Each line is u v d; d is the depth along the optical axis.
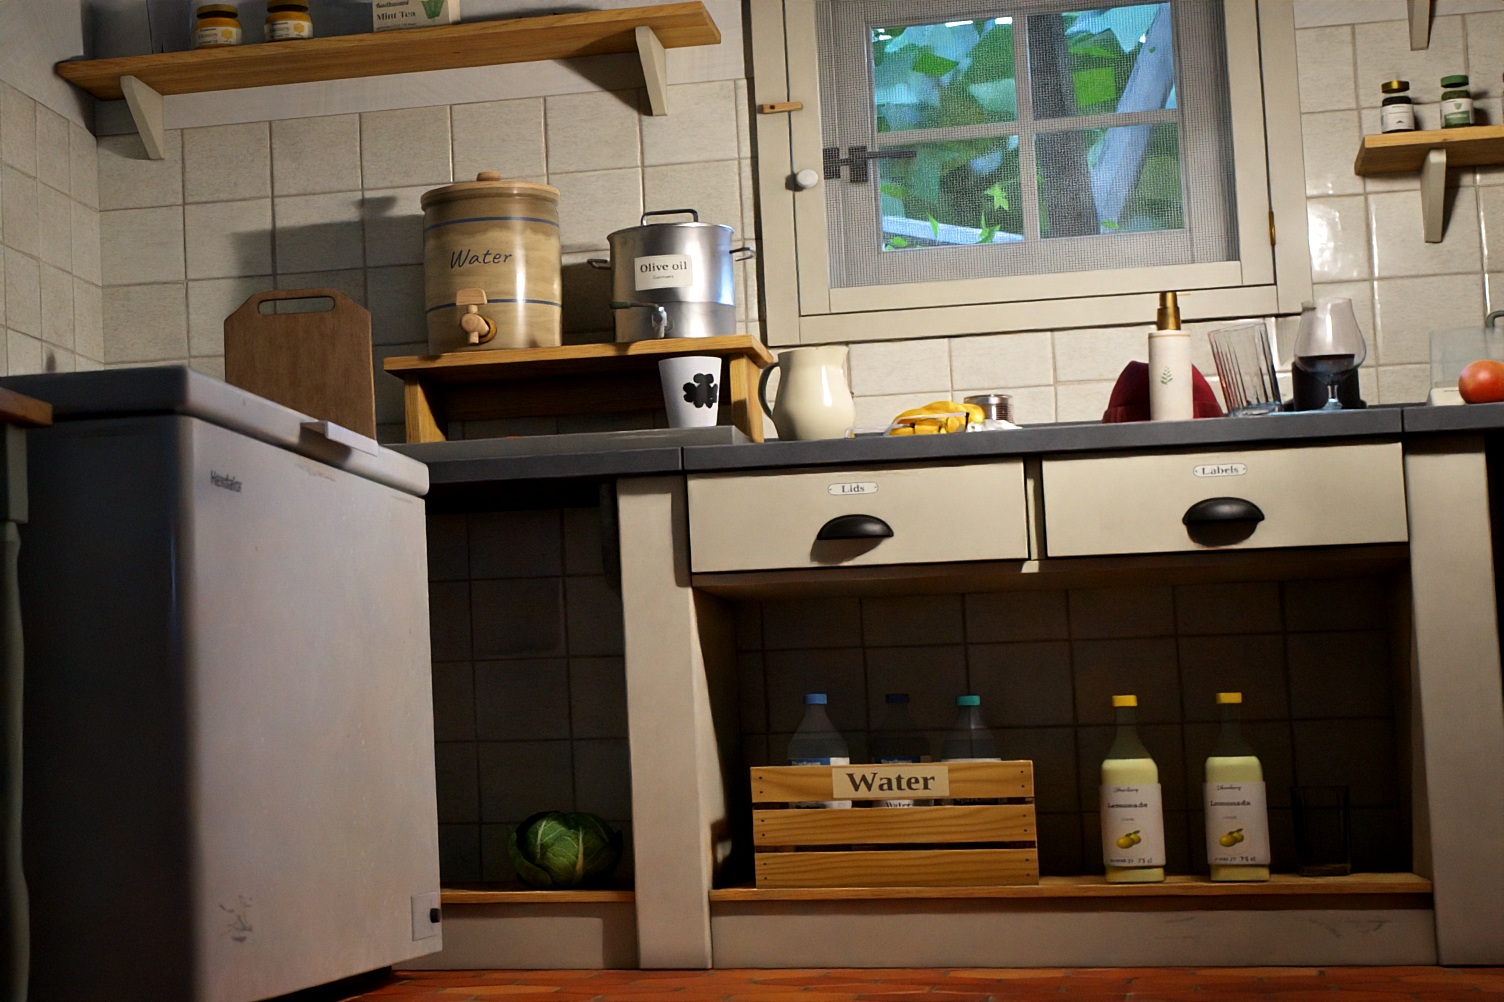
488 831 4.703
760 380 4.305
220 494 3.237
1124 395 4.146
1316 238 4.415
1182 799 4.406
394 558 3.983
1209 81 4.472
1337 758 4.348
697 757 4.143
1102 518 3.995
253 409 3.365
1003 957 4.030
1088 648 4.461
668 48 4.722
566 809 4.670
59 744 3.142
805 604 4.588
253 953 3.253
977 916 4.044
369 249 4.838
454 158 4.810
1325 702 4.358
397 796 3.921
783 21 4.657
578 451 4.226
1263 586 4.396
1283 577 4.280
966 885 4.060
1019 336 4.528
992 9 4.574
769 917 4.125
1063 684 4.468
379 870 3.806
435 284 4.562
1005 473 4.037
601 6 4.763
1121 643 4.448
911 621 4.540
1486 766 3.847
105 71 4.786
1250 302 4.418
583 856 4.224
